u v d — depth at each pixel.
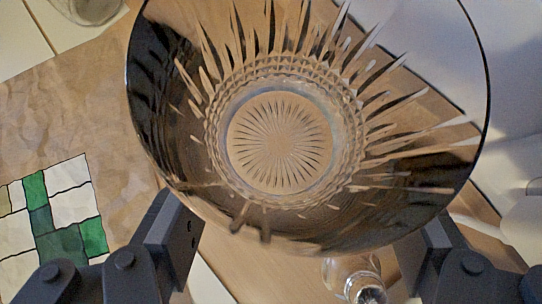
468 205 0.192
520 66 0.105
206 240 0.253
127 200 0.260
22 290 0.066
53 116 0.278
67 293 0.067
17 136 0.279
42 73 0.287
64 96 0.280
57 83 0.283
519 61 0.104
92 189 0.264
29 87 0.286
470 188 0.193
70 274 0.070
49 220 0.264
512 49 0.103
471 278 0.064
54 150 0.273
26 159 0.275
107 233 0.257
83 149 0.270
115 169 0.265
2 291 0.258
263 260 0.246
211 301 0.243
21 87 0.287
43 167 0.272
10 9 0.306
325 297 0.238
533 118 0.115
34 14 0.301
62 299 0.066
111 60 0.283
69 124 0.275
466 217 0.185
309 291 0.240
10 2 0.308
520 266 0.182
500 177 0.145
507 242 0.140
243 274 0.246
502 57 0.110
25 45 0.296
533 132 0.120
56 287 0.067
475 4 0.104
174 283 0.089
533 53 0.096
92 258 0.255
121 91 0.277
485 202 0.191
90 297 0.070
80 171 0.268
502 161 0.135
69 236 0.260
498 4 0.095
